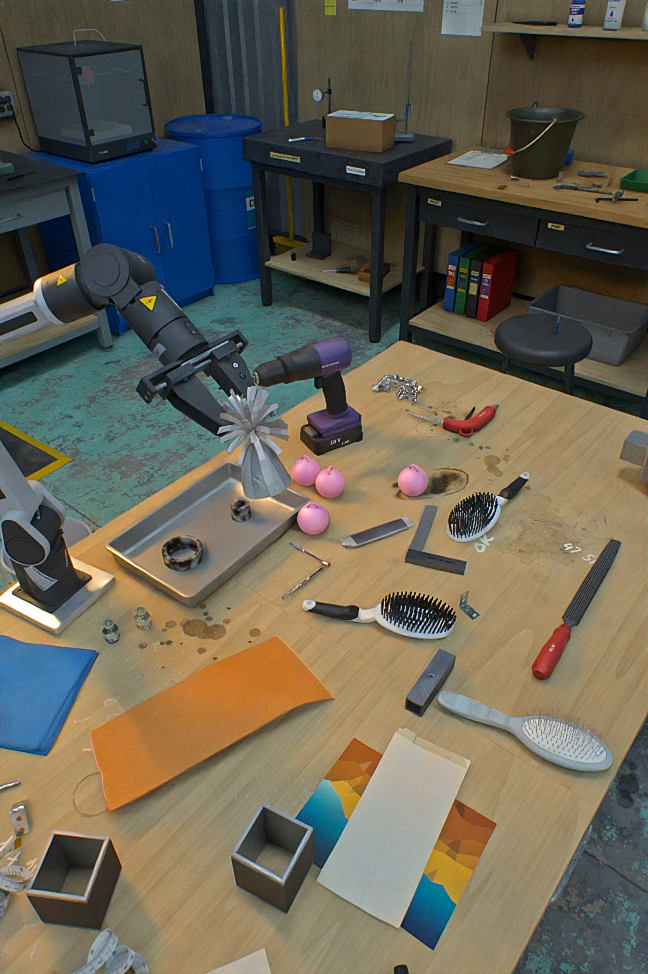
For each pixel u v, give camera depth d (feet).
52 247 12.994
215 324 13.316
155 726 3.071
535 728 2.999
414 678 3.302
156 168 12.161
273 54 14.046
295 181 15.241
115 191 11.718
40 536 3.353
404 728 3.059
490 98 11.299
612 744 3.020
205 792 2.875
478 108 11.495
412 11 11.427
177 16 13.639
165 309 2.589
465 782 2.893
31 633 3.554
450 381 5.515
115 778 2.862
